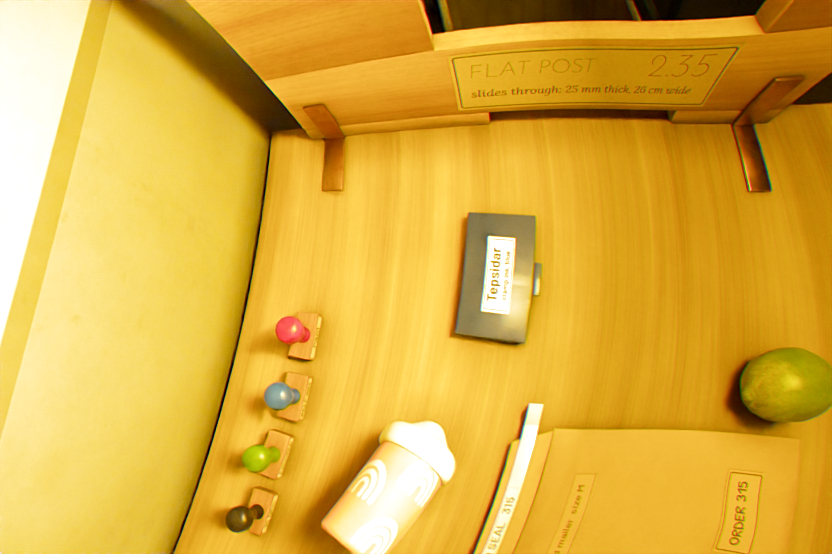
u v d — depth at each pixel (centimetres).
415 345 31.6
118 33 38.4
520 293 22.6
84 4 36.1
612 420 9.6
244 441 43.4
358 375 35.6
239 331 51.0
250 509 36.4
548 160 22.1
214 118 46.9
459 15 54.1
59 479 35.7
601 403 11.6
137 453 41.2
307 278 43.6
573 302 17.7
